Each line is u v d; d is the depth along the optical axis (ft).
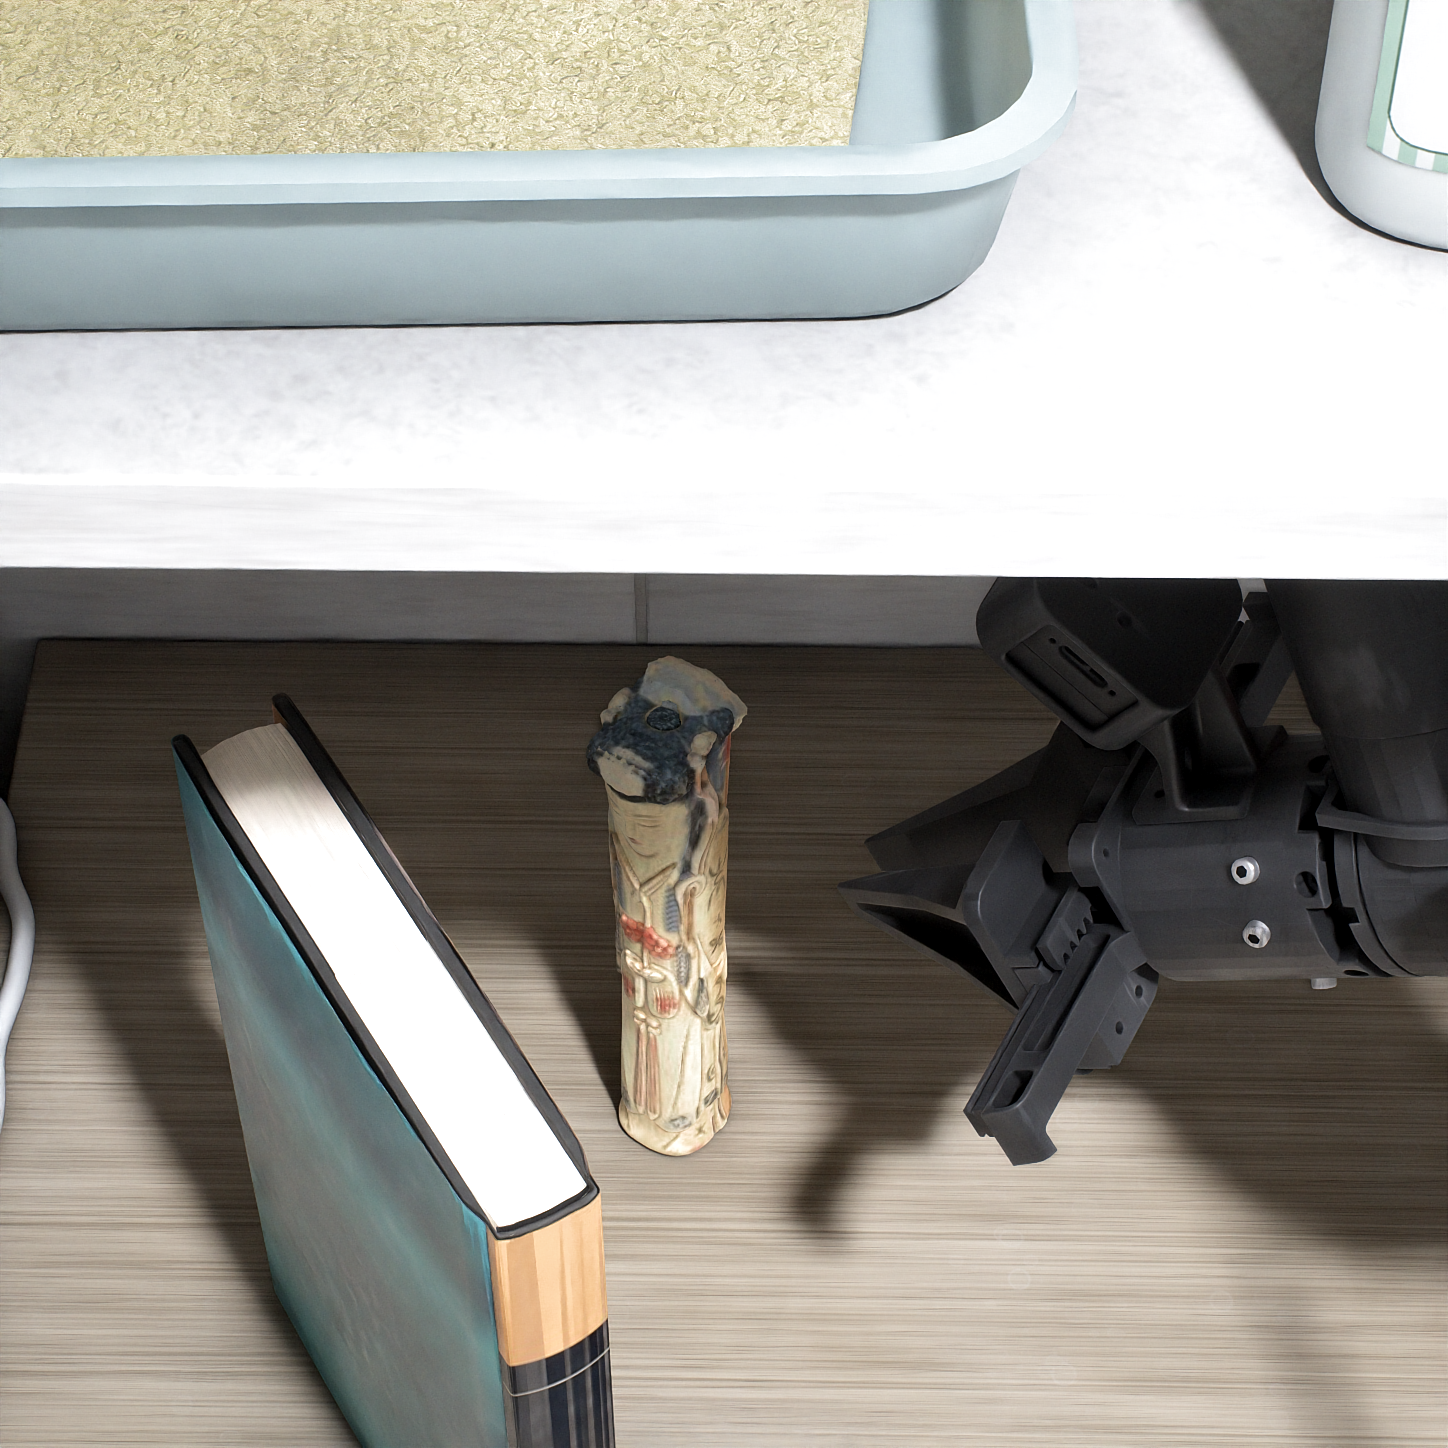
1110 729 2.692
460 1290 2.646
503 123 2.120
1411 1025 3.574
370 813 3.757
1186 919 2.783
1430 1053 3.552
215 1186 3.462
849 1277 3.391
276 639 3.924
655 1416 3.298
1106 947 2.819
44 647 3.909
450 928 3.659
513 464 1.964
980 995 3.601
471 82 2.145
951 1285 3.385
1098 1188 3.453
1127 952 2.827
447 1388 2.817
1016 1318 3.362
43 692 3.867
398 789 3.777
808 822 3.745
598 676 3.876
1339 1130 3.494
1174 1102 3.516
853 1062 3.549
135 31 2.178
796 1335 3.352
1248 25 2.199
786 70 2.148
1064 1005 2.812
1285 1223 3.427
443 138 2.111
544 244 1.958
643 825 3.103
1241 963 2.789
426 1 2.195
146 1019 3.589
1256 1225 3.425
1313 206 2.093
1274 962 2.770
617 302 2.002
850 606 3.867
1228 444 1.970
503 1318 2.590
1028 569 1.997
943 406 1.990
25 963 3.608
